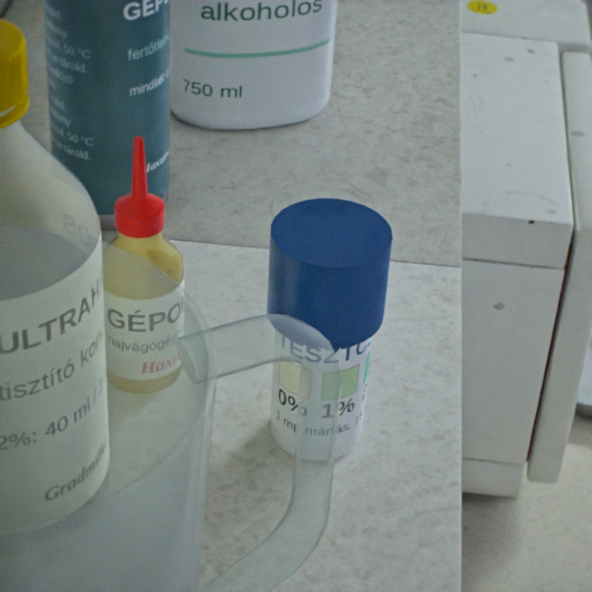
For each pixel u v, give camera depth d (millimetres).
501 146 1144
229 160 684
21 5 806
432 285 613
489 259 1087
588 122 1196
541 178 1108
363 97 742
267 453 524
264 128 710
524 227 1066
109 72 582
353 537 492
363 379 509
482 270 1093
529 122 1178
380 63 773
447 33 808
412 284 613
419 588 475
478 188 1091
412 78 762
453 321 593
